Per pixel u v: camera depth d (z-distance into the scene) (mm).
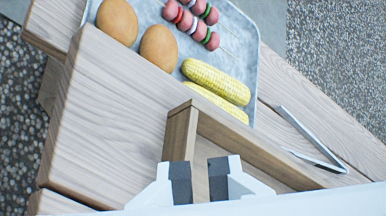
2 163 1098
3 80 1149
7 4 1197
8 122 1133
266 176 576
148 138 479
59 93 452
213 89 969
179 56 965
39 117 1194
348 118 1383
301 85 1249
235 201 152
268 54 1180
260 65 1147
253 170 562
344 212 139
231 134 509
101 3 819
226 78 978
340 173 1257
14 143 1131
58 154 408
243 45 1116
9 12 1196
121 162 451
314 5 2304
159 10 959
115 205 435
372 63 2614
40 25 769
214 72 962
